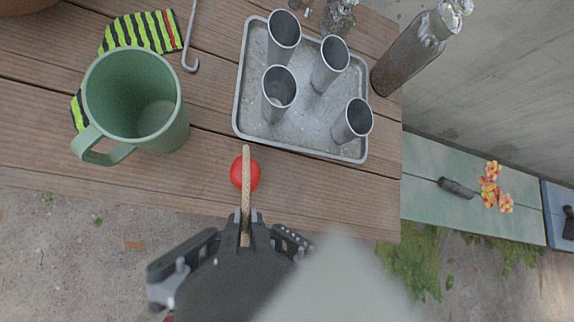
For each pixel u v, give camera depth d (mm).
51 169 332
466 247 1647
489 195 1119
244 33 455
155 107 392
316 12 557
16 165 320
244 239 226
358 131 481
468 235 1674
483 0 653
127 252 944
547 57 803
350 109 471
